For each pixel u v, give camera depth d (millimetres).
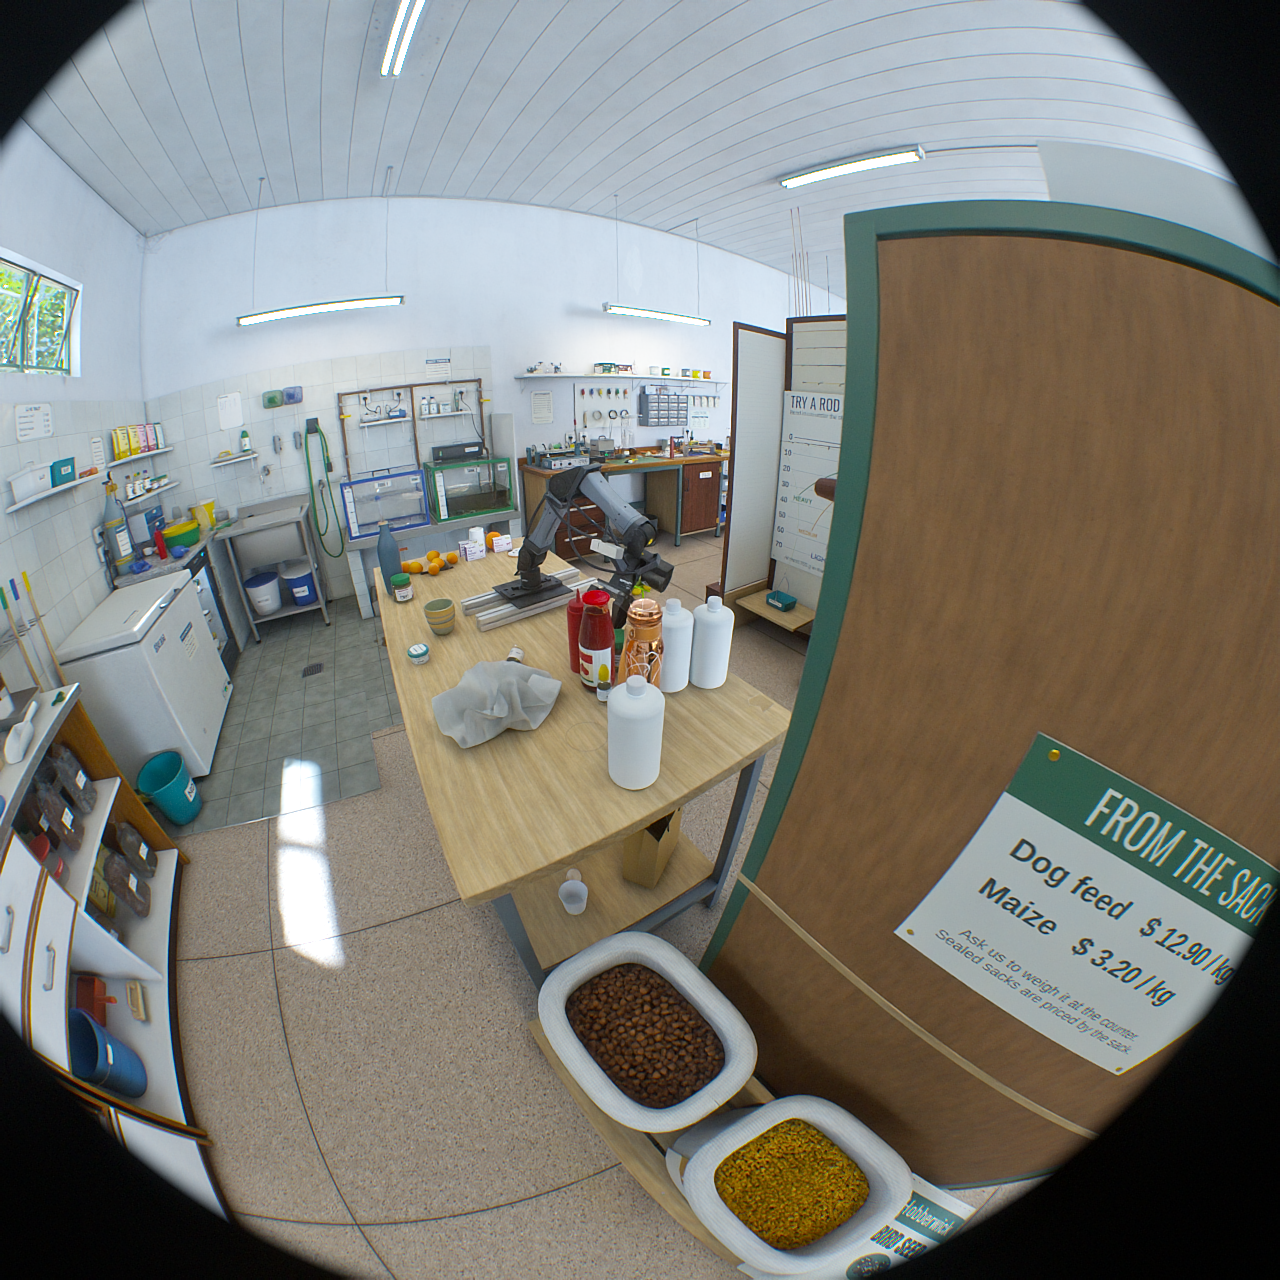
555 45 1071
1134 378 107
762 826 488
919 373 241
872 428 287
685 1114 314
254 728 1842
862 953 349
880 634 318
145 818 882
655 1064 441
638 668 742
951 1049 204
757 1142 270
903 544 287
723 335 4643
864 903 350
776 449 2526
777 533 2716
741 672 2416
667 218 3433
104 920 475
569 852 573
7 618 596
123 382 1627
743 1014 600
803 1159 214
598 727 836
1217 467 66
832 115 1417
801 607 2623
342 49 750
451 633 1184
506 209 2978
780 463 2564
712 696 915
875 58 809
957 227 172
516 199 2921
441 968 941
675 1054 457
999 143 987
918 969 276
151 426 1946
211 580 2245
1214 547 76
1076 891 146
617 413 4264
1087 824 153
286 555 2642
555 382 3836
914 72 789
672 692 935
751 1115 296
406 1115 468
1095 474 149
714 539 4680
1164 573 113
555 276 3451
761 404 2338
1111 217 73
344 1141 322
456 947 1017
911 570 285
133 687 1145
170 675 1343
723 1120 370
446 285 3016
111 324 1323
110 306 1253
